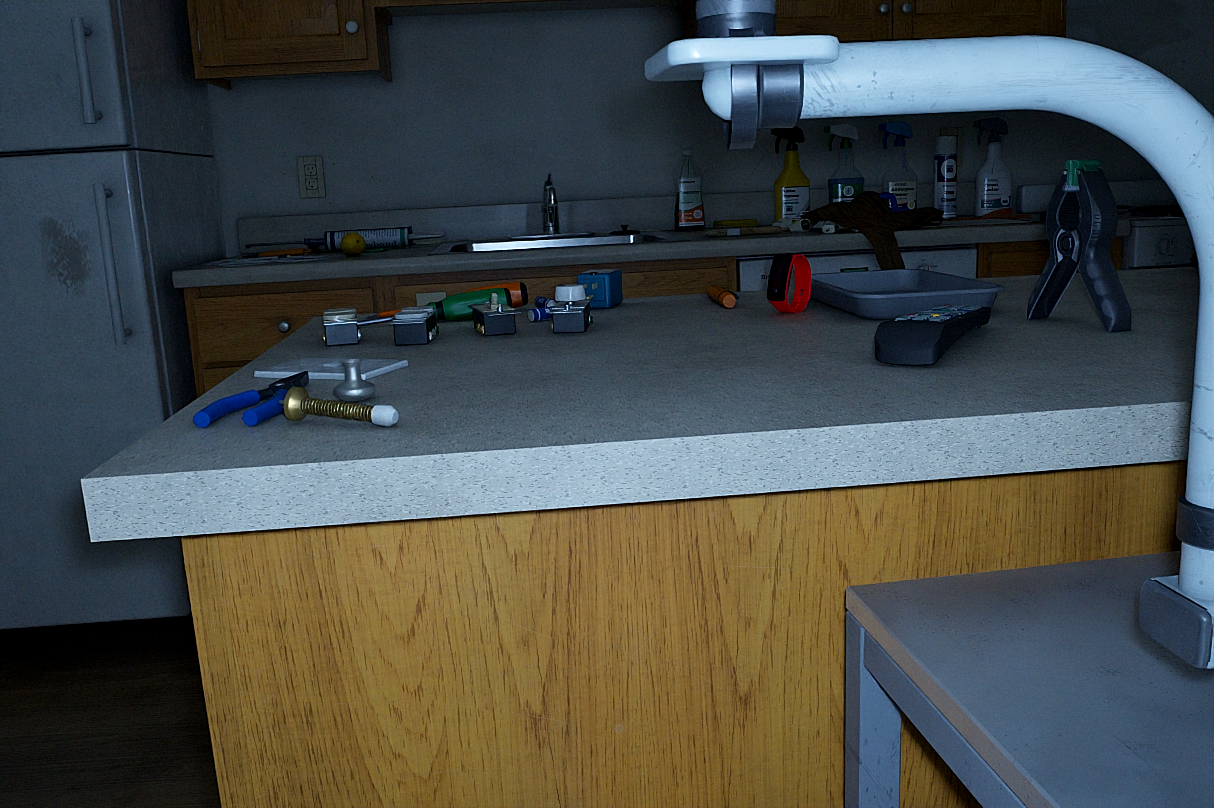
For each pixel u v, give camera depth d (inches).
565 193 119.23
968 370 30.25
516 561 28.02
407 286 95.27
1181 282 48.99
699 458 24.22
